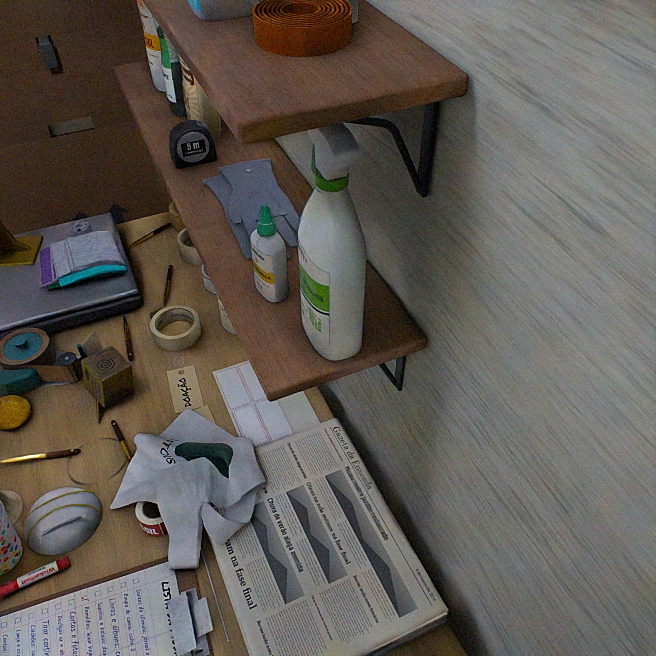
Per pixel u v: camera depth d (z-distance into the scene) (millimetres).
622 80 406
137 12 1372
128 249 1541
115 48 1404
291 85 530
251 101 510
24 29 1306
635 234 434
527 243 548
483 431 727
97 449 1140
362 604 908
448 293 707
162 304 1404
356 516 1004
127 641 907
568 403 562
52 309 1309
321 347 743
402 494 1066
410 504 1043
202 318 1373
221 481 1037
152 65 1215
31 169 1504
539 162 503
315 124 513
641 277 440
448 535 926
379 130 745
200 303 1407
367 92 520
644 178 413
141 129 1147
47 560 996
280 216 930
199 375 1261
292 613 900
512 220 558
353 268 654
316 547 968
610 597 590
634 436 495
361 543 973
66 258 1376
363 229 881
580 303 507
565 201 488
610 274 467
